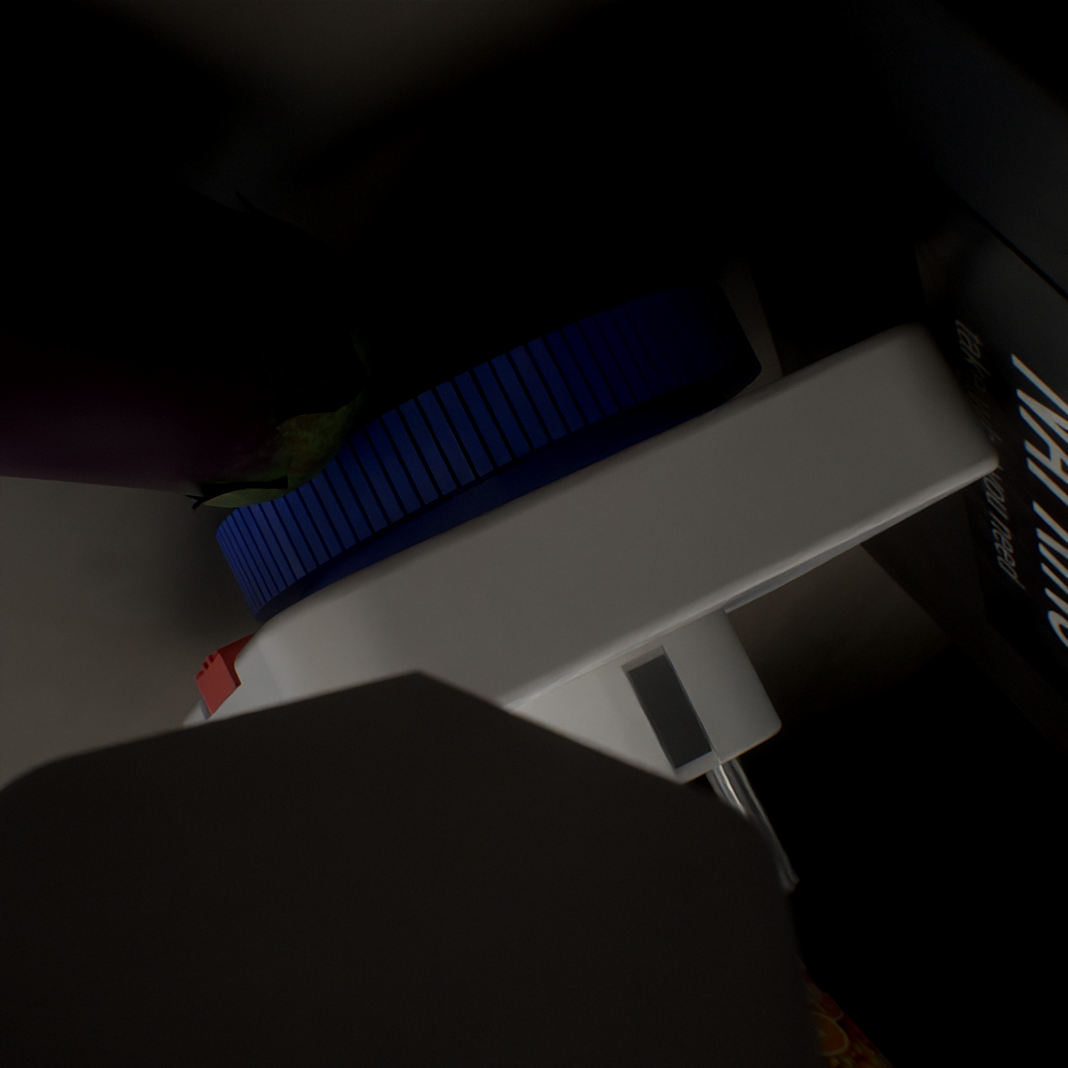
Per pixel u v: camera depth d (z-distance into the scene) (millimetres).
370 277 309
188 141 274
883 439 276
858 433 275
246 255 252
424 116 294
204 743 65
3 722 329
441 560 260
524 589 261
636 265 342
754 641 446
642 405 284
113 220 233
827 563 441
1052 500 291
